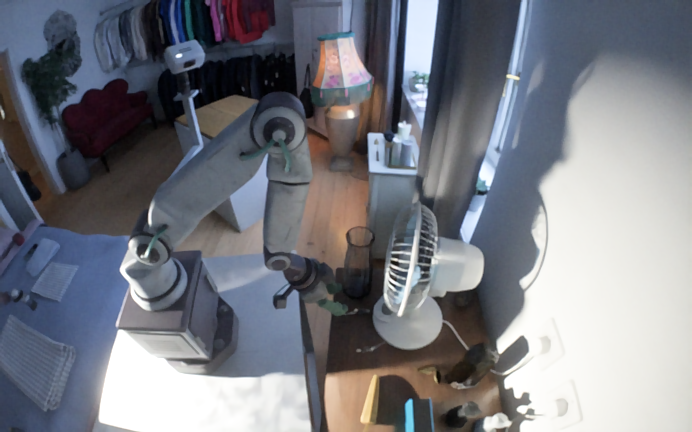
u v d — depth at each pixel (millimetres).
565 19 348
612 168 300
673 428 96
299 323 689
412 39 2104
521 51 990
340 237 2117
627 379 209
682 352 132
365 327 691
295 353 625
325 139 3351
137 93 3541
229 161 349
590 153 350
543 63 454
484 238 790
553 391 358
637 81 222
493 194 740
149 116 3692
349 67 2121
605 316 290
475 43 474
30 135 2058
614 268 288
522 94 558
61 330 835
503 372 567
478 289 800
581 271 365
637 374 194
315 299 551
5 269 1011
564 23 355
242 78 3295
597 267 326
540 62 464
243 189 2005
